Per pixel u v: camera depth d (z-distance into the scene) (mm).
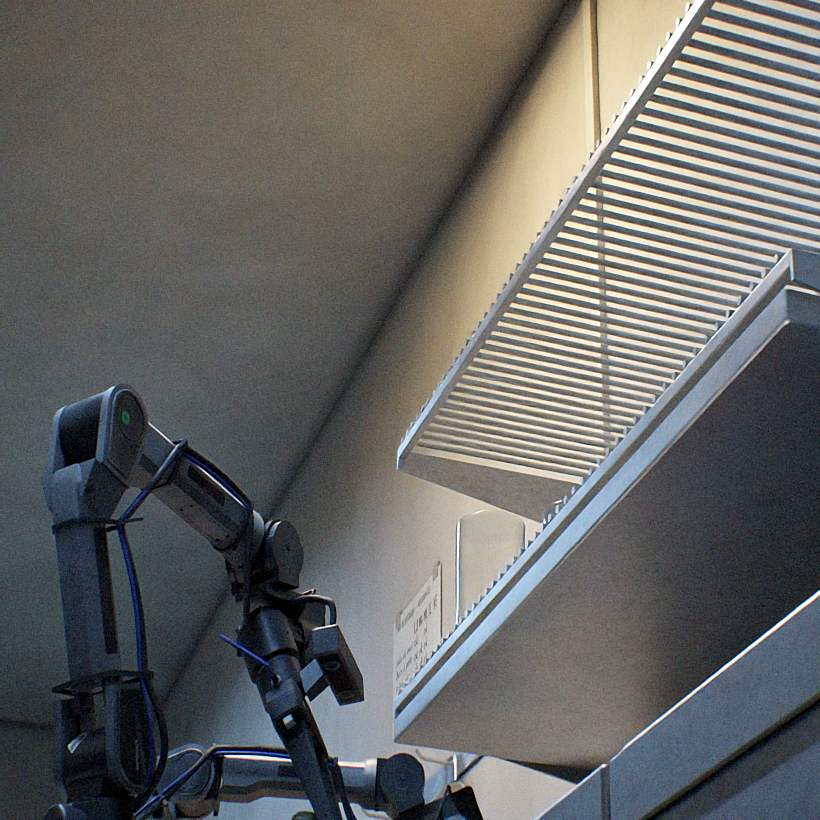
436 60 3473
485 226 3620
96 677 1765
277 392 4547
